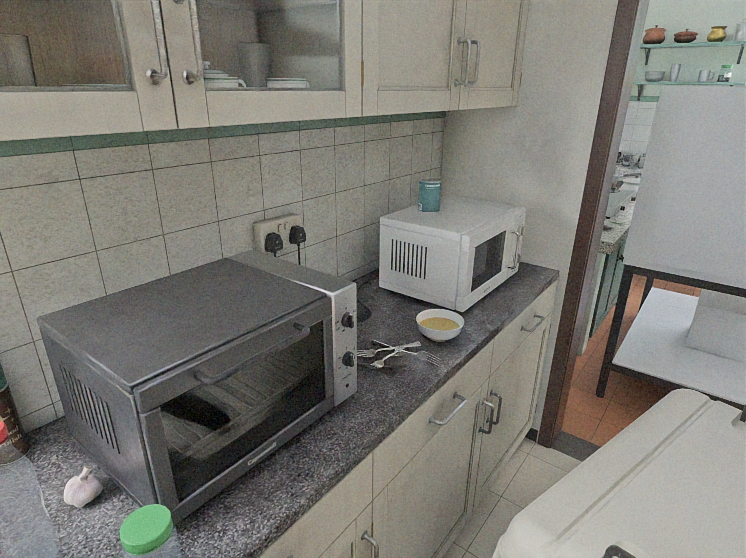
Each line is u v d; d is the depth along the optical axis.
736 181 1.858
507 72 1.637
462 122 1.930
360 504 0.980
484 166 1.929
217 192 1.178
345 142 1.511
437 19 1.228
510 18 1.556
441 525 1.465
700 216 1.965
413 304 1.542
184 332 0.766
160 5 0.672
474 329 1.388
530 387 1.957
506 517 1.793
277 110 0.878
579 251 1.785
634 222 2.124
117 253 1.017
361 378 1.151
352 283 0.962
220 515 0.782
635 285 3.910
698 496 0.952
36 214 0.879
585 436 2.213
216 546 0.729
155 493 0.708
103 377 0.683
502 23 1.520
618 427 2.275
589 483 0.985
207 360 0.706
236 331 0.771
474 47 1.415
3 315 0.876
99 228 0.975
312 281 0.970
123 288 1.046
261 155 1.259
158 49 0.648
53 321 0.796
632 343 2.562
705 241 1.981
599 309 2.945
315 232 1.501
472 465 1.545
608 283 2.979
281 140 1.301
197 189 1.132
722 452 1.068
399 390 1.107
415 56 1.191
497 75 1.582
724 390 2.172
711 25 3.954
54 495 0.816
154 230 1.071
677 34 3.960
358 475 0.943
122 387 0.646
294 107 0.909
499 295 1.616
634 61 1.598
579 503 0.938
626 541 0.857
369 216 1.711
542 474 1.994
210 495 0.778
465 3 1.302
